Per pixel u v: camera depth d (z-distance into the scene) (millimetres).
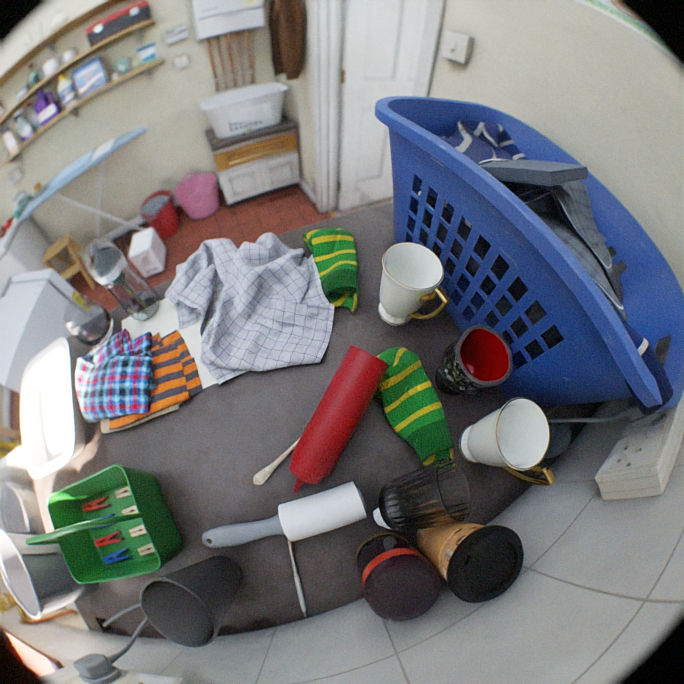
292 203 1935
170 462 340
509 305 342
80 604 182
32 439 291
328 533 308
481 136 391
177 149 1542
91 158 990
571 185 261
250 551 292
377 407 385
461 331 434
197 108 1335
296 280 452
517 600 125
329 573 282
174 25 664
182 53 894
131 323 440
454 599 179
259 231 1797
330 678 113
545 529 199
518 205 191
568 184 258
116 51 602
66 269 1572
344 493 294
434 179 296
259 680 116
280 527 279
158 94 1081
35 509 369
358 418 312
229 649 181
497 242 257
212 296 461
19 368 487
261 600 258
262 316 444
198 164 1750
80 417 339
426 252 362
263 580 273
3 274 888
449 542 206
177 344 419
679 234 165
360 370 304
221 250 450
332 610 253
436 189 305
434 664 97
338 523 278
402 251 373
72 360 375
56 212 1270
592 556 107
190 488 326
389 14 657
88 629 157
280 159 1697
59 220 1341
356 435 367
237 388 394
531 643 67
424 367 411
